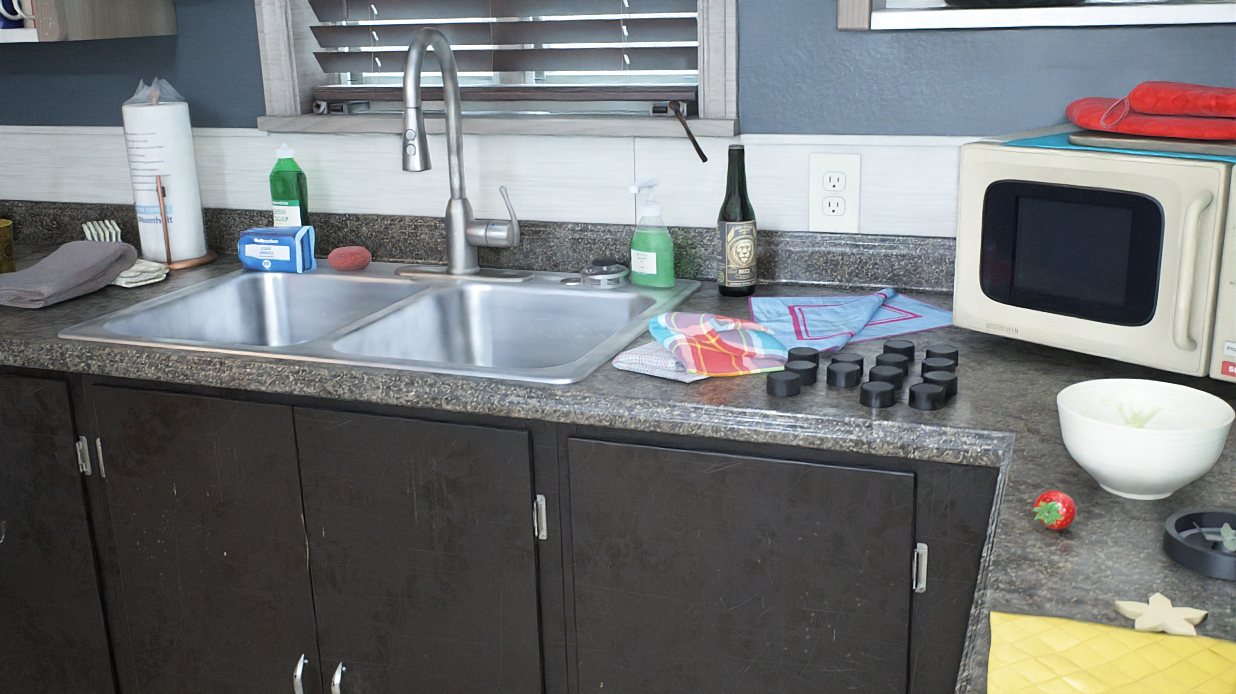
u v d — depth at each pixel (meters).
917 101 1.825
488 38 2.108
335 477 1.640
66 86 2.402
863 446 1.330
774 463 1.401
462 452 1.554
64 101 2.414
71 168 2.445
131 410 1.741
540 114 2.092
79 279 1.995
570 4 2.032
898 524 1.366
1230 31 1.653
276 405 1.643
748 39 1.892
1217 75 1.673
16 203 2.514
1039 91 1.760
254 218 2.302
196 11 2.245
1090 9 1.448
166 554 1.793
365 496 1.630
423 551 1.619
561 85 2.069
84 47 2.360
